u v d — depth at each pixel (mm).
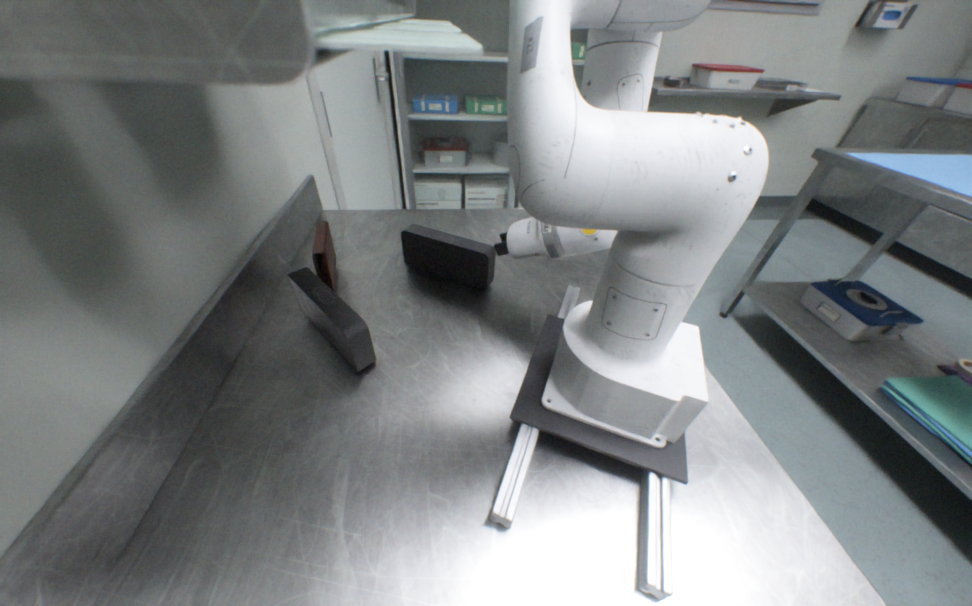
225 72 76
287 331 480
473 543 297
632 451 338
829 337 1501
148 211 332
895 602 982
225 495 317
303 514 308
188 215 383
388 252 647
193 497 315
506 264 633
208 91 424
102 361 283
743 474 352
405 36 116
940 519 1157
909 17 2220
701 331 1823
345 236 686
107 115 294
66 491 243
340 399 400
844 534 1110
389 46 93
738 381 1574
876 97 2579
